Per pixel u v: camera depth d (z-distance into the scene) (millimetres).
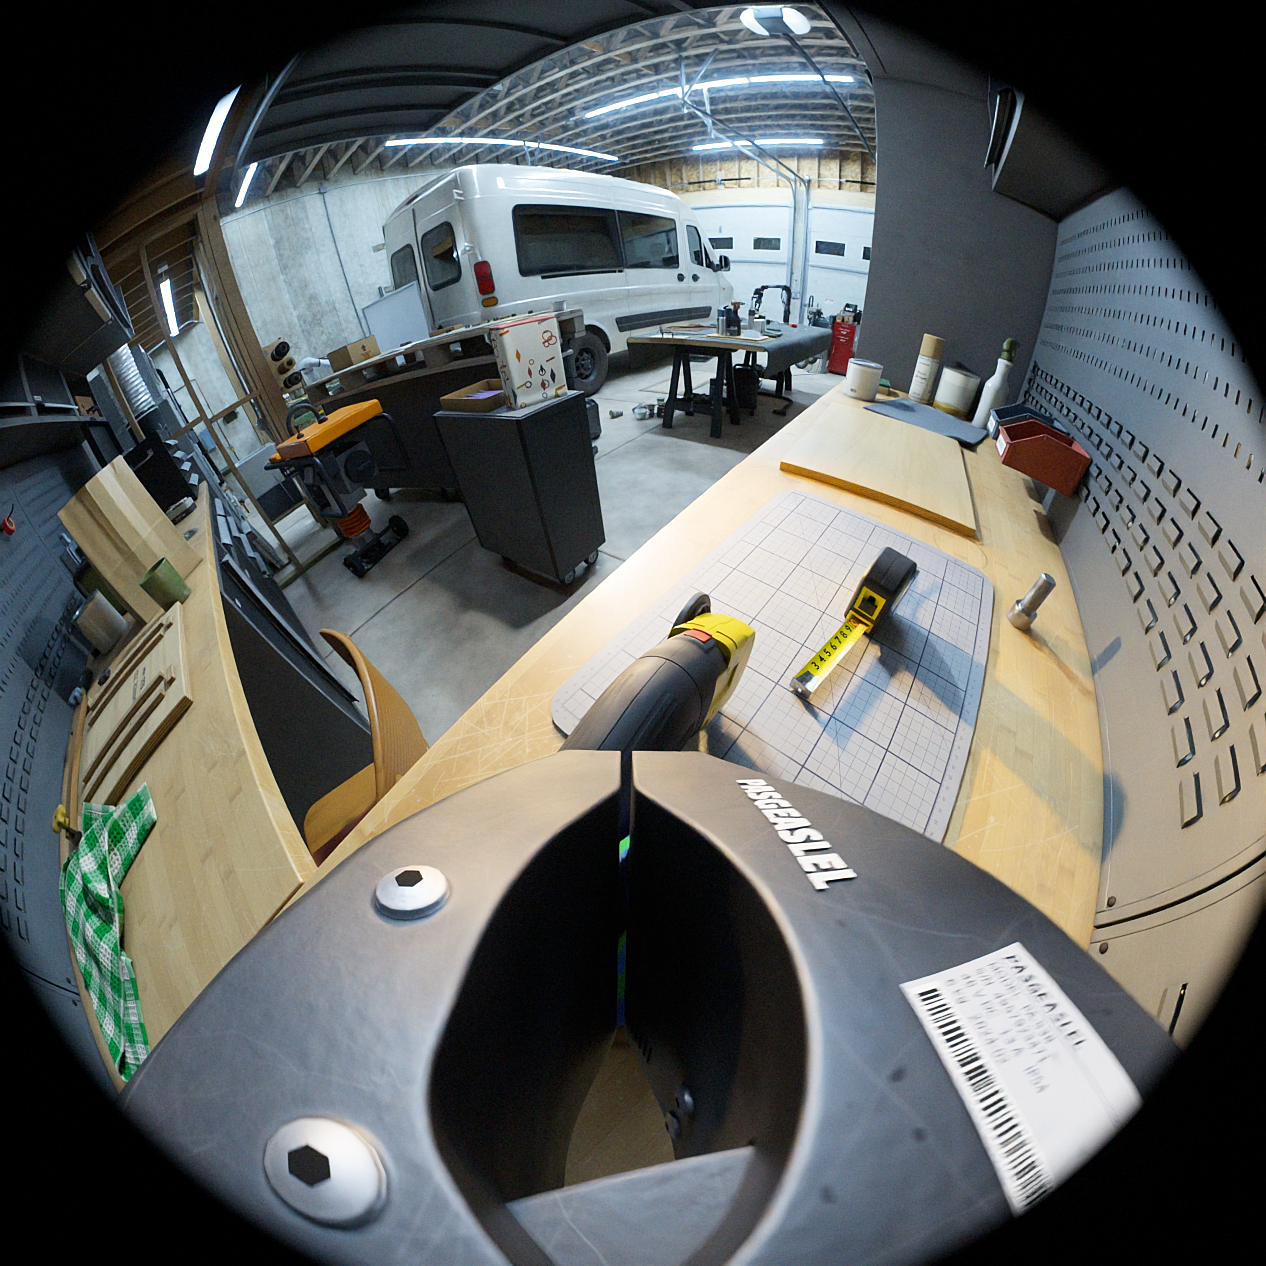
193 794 253
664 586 374
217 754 283
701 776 58
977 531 413
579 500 1522
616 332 3724
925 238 520
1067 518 370
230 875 207
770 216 4501
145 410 1047
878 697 273
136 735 282
